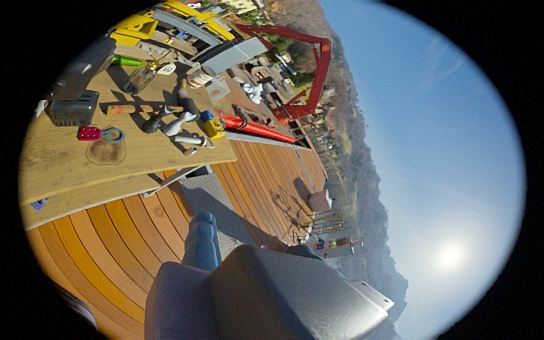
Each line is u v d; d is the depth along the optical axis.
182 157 0.415
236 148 2.306
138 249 0.681
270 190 2.759
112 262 0.463
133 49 0.161
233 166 2.067
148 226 0.833
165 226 0.956
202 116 0.536
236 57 1.969
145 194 0.898
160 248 0.831
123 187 0.591
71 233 0.296
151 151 0.321
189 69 0.492
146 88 0.308
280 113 5.507
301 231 3.283
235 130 3.364
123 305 0.299
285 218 2.838
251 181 2.326
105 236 0.514
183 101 0.409
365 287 0.070
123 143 0.247
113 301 0.264
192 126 0.489
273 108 6.144
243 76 4.038
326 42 2.860
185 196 1.242
